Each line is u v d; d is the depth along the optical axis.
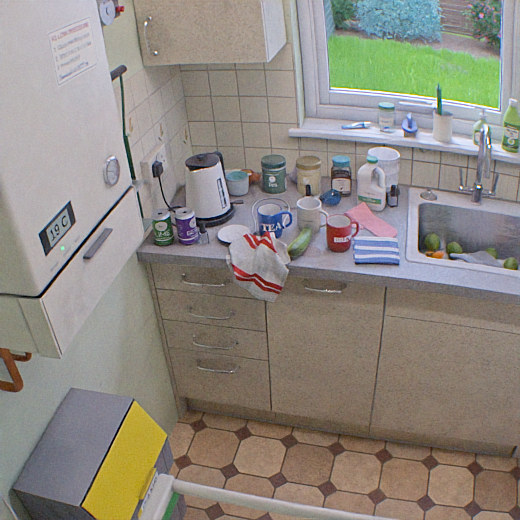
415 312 1.789
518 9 1.516
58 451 1.475
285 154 2.187
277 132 2.132
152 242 1.983
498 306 1.654
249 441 2.438
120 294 1.892
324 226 1.882
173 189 2.184
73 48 0.897
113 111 1.073
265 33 1.586
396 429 2.180
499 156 1.822
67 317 1.036
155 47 1.716
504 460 2.150
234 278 1.879
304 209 1.845
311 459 2.326
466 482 2.114
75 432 1.517
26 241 0.885
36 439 1.523
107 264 1.152
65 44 0.872
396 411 2.115
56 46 0.850
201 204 1.967
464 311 1.716
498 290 1.580
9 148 0.801
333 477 2.246
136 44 1.710
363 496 2.158
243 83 2.033
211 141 2.252
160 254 1.927
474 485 2.096
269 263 1.807
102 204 1.096
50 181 0.919
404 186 2.086
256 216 2.026
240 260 1.834
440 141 1.918
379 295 1.795
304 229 1.857
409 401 2.058
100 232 1.106
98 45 0.971
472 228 1.977
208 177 1.908
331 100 2.095
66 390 1.646
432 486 2.134
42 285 0.947
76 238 1.026
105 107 1.042
